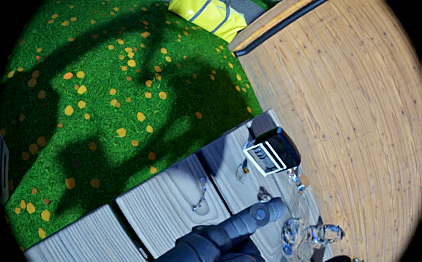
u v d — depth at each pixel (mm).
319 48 1453
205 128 1394
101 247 168
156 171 1051
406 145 1020
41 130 686
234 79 1860
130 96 1092
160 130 1155
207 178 297
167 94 1278
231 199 312
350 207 1447
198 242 98
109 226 185
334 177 1552
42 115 704
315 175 1684
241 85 1901
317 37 1437
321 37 1411
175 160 1153
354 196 1417
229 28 1835
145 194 228
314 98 1591
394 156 1117
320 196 1664
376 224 1241
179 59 1468
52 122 738
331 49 1378
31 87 676
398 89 1011
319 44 1443
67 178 723
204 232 106
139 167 994
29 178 582
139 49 1244
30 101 663
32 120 657
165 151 1130
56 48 817
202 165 317
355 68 1266
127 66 1139
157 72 1284
